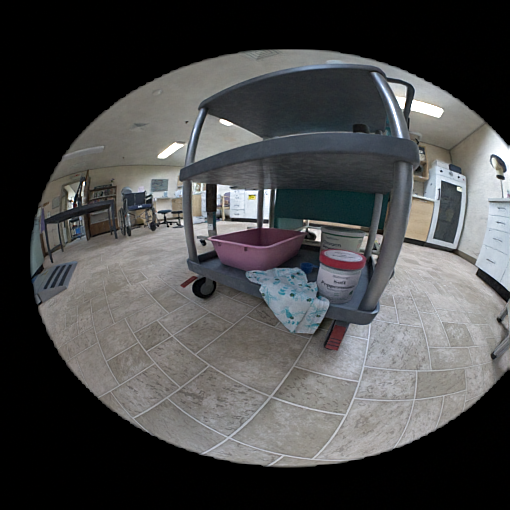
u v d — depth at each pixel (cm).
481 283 57.2
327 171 27.6
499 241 40.9
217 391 16.5
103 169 130.4
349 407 13.4
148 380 12.4
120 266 62.0
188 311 40.0
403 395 12.6
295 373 23.7
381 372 21.4
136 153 159.2
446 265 96.5
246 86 12.3
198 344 28.4
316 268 49.5
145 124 69.9
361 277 43.9
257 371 23.6
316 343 32.8
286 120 35.8
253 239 64.3
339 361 26.7
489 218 51.1
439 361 18.4
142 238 141.2
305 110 27.7
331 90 14.0
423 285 62.3
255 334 35.1
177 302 43.3
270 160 22.1
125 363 13.3
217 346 29.1
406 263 96.3
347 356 28.0
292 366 25.7
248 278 40.0
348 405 14.0
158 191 344.7
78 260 54.6
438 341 25.8
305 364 26.3
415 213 162.6
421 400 8.7
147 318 31.9
